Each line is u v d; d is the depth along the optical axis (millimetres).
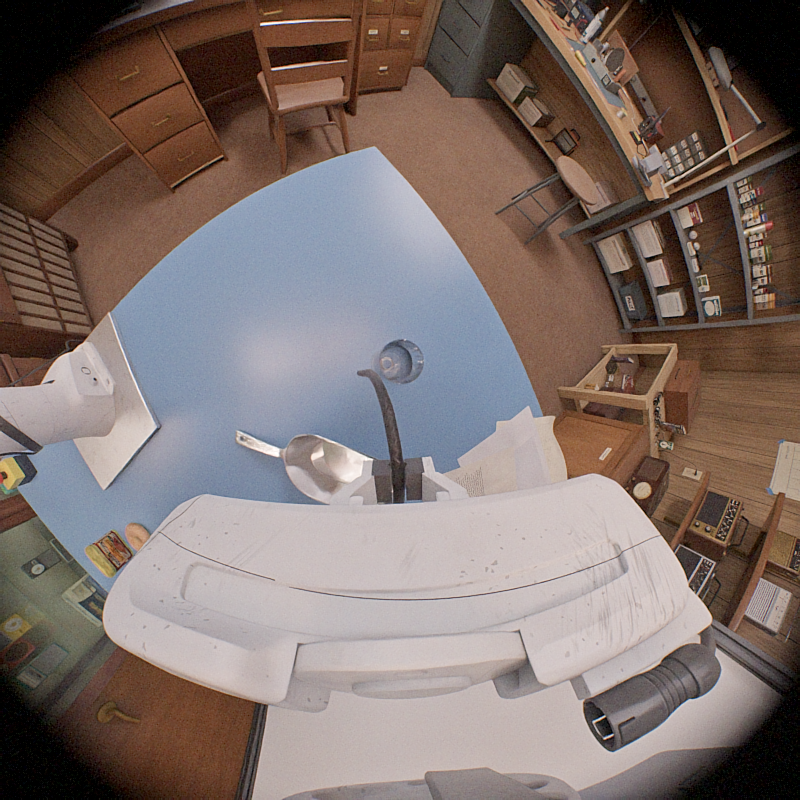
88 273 705
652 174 544
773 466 425
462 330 490
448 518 82
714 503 485
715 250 703
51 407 171
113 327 290
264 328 405
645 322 1583
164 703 352
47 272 456
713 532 423
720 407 843
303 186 372
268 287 396
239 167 888
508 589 54
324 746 309
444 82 997
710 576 342
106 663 235
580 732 183
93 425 259
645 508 708
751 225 439
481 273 1339
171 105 392
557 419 1478
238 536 70
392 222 429
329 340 436
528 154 1307
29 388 145
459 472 526
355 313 440
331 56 630
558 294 1491
